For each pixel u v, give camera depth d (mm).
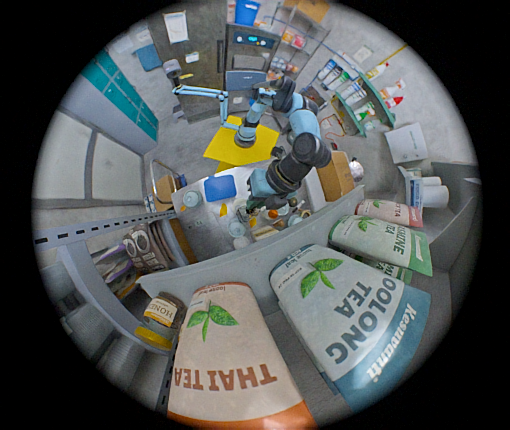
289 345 95
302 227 186
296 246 199
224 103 327
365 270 73
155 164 1019
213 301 110
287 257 190
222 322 74
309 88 648
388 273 73
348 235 165
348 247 158
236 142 585
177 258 414
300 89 777
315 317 62
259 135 654
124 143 396
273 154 213
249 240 640
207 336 50
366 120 383
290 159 134
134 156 658
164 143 1012
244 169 600
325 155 104
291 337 117
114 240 318
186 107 686
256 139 608
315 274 118
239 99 894
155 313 62
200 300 112
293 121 109
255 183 182
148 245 270
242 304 113
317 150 95
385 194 506
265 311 201
